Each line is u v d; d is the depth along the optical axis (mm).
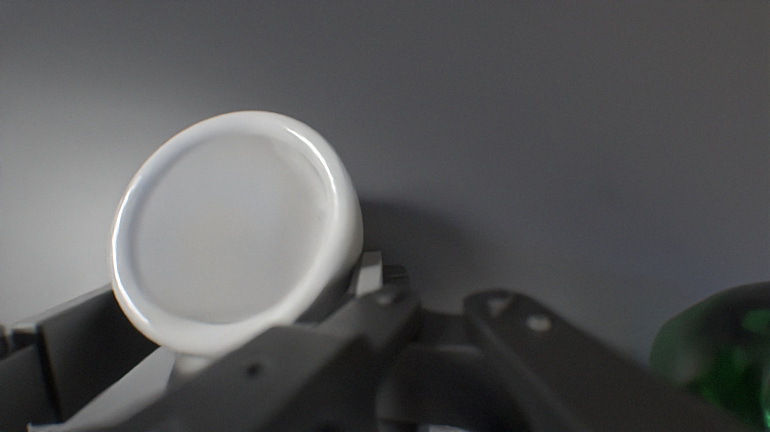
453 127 145
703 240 120
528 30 157
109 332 82
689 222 123
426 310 65
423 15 166
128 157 157
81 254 143
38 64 182
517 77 150
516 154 138
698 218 123
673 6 153
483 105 147
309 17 174
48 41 187
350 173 143
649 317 114
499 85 149
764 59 140
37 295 139
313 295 76
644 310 115
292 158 104
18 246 147
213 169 105
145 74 172
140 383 124
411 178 139
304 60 165
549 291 120
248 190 118
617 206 127
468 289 123
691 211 124
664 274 118
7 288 141
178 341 76
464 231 130
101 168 156
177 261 100
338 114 153
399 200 137
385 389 56
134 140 159
